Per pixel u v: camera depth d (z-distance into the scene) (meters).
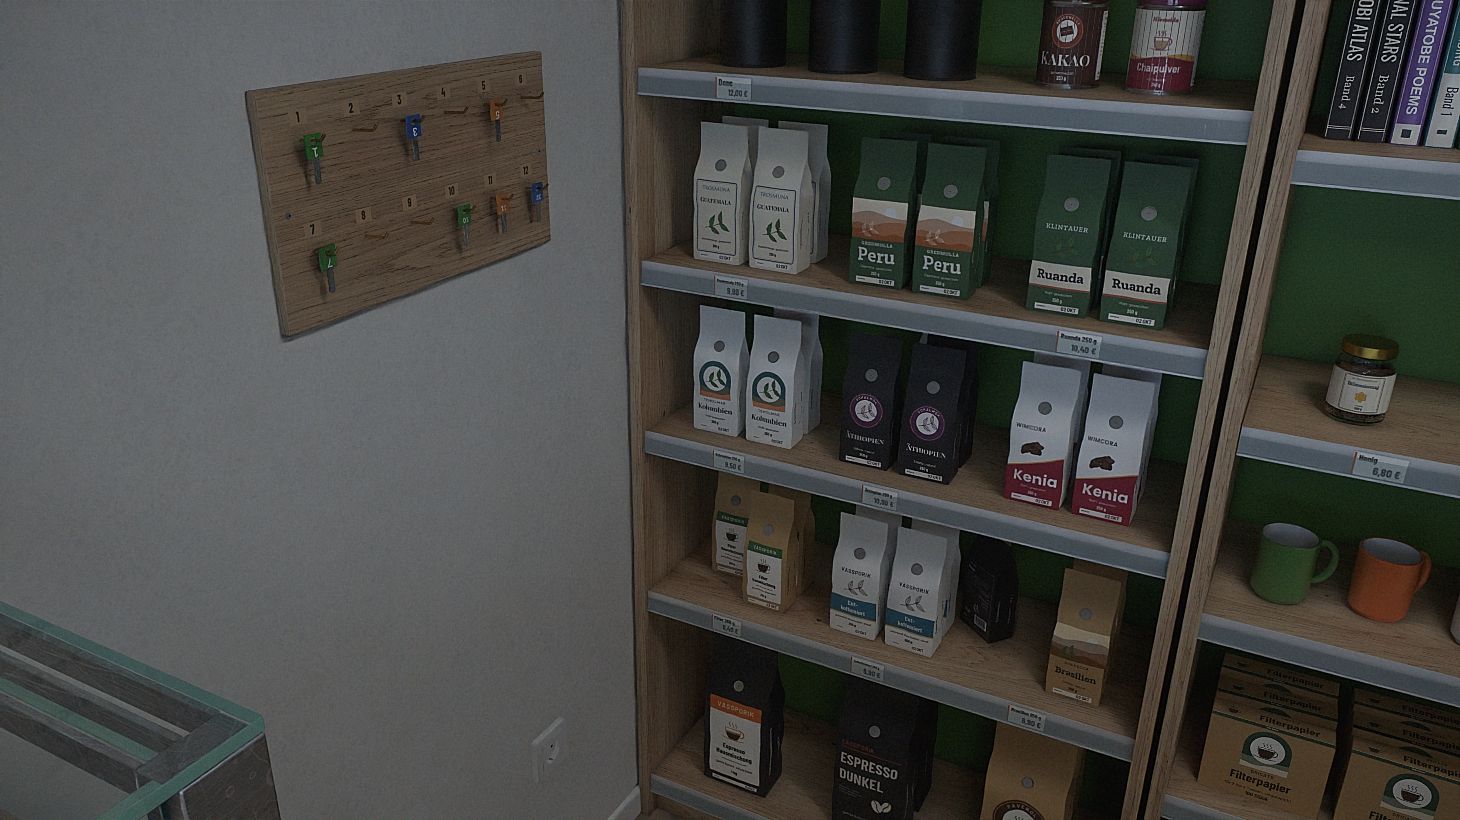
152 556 1.160
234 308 1.190
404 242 1.369
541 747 1.891
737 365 1.880
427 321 1.458
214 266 1.158
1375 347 1.446
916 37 1.586
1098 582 1.726
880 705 2.008
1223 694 1.733
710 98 1.671
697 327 2.049
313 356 1.299
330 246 1.243
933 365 1.734
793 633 1.954
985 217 1.665
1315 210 1.632
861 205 1.674
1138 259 1.513
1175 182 1.481
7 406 0.998
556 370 1.736
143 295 1.094
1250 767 1.685
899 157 1.648
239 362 1.209
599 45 1.673
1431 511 1.695
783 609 2.005
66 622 1.089
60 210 1.006
